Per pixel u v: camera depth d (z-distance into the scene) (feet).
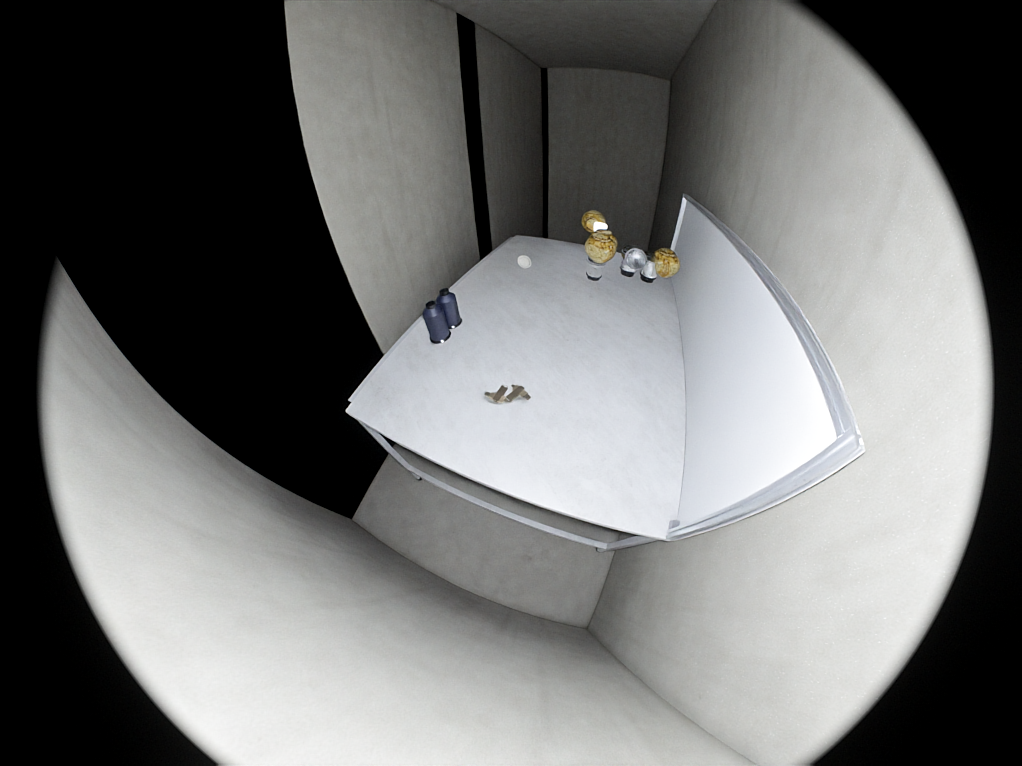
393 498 5.025
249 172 1.037
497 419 2.924
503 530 4.638
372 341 4.403
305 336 2.939
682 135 3.808
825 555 0.395
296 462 3.122
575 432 2.781
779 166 0.851
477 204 6.014
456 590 3.511
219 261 1.252
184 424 1.096
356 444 4.571
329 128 1.612
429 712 0.464
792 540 0.701
